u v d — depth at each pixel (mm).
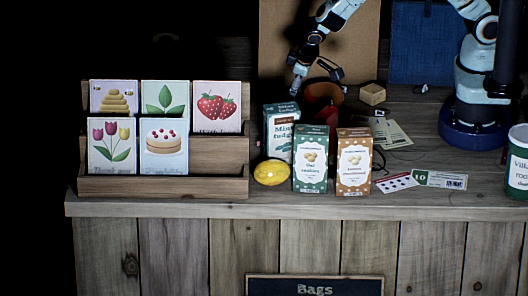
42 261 4631
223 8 5687
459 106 3488
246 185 3297
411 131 3554
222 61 3819
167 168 3333
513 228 3361
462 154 3474
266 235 3377
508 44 3281
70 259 4641
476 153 3478
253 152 3473
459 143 3485
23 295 4493
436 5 3604
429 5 3603
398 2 3610
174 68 3772
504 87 3336
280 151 3388
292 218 3320
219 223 3360
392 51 3686
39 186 4967
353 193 3328
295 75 3704
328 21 3268
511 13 3240
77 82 5524
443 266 3418
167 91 3344
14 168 5053
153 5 5682
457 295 3463
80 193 3312
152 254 3407
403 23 3641
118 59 3823
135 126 3310
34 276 4569
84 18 5932
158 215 3318
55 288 4522
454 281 3441
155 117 3363
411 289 3454
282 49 3662
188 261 3417
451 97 3684
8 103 5398
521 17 3256
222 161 3351
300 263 3416
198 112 3359
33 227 4777
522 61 3833
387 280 3443
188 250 3400
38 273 4581
